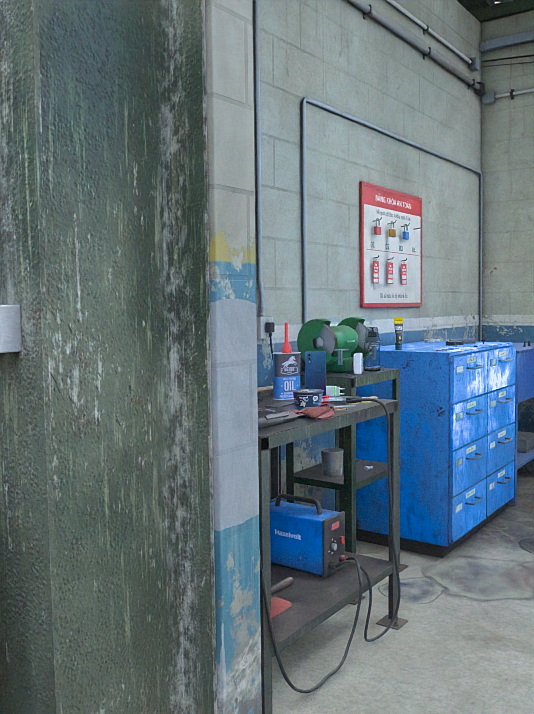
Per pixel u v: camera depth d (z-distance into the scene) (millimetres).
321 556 2326
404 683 2085
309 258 3014
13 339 1243
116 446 1496
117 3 1461
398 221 3670
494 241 4670
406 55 3730
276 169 2800
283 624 2006
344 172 3233
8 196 1258
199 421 1606
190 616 1660
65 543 1394
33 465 1261
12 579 1324
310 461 3066
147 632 1585
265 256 2757
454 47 4269
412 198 3795
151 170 1556
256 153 2675
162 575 1620
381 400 2435
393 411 2413
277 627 1987
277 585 2221
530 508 3844
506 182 4600
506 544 3277
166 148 1591
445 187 4207
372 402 2389
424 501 3137
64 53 1358
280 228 2834
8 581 1332
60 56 1350
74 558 1413
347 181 3258
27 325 1246
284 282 2867
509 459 3708
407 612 2570
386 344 3628
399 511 2999
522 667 2163
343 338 2812
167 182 1597
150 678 1597
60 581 1386
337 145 3176
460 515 3145
